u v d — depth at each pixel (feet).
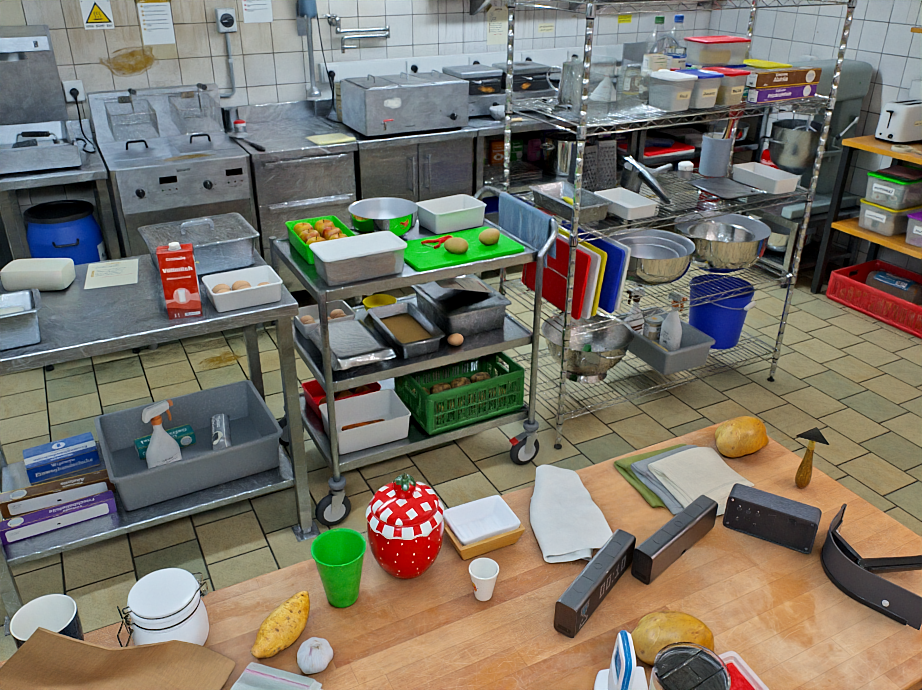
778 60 16.131
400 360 8.578
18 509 7.765
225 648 3.791
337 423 9.261
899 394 11.402
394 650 3.788
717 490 4.810
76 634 3.473
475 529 4.451
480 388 9.175
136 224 11.468
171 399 8.886
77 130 12.541
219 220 8.456
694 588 4.161
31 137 12.015
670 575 4.245
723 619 3.972
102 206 11.227
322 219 8.987
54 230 11.251
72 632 3.443
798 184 15.581
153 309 7.204
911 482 9.561
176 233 8.082
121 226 11.382
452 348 8.835
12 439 10.245
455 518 4.475
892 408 11.060
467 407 9.176
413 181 13.199
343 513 8.754
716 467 4.996
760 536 4.503
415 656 3.757
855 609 4.036
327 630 3.894
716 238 11.421
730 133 10.724
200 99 12.745
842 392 11.442
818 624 3.946
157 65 12.760
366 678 3.643
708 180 10.577
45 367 11.856
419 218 9.393
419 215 9.369
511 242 8.810
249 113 13.671
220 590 4.126
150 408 7.918
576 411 10.016
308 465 9.790
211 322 7.034
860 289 13.787
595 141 10.060
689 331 11.285
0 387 11.410
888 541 4.493
